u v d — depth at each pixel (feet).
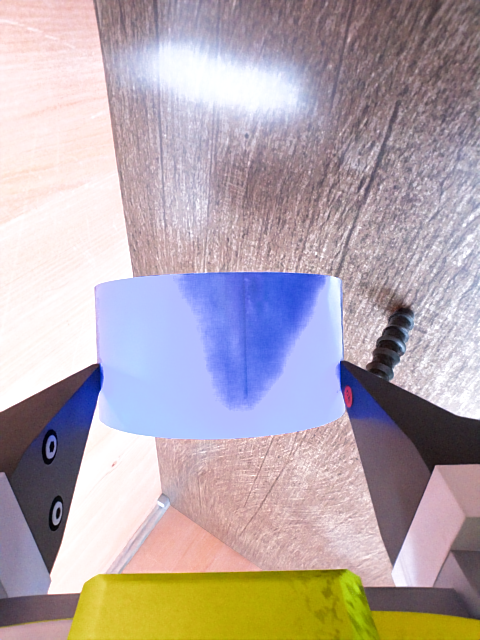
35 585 0.287
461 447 0.274
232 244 0.979
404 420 0.310
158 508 2.696
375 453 0.347
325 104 0.674
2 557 0.244
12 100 0.736
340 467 1.324
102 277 1.172
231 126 0.792
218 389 0.363
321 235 0.830
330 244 0.831
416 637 0.203
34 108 0.777
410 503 0.283
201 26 0.707
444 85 0.575
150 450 2.145
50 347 1.114
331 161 0.727
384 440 0.327
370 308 0.875
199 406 0.365
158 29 0.753
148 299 0.377
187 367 0.366
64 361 1.193
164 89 0.823
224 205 0.920
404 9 0.555
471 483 0.238
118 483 1.964
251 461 1.661
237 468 1.780
